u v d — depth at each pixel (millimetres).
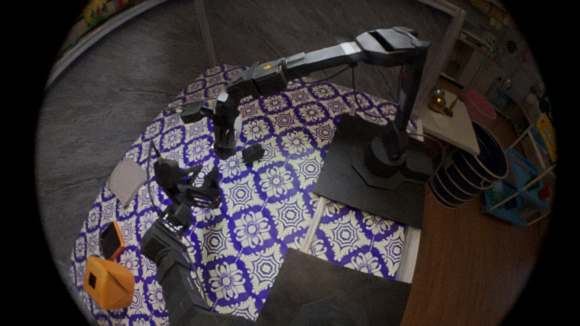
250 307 400
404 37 251
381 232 513
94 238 444
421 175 542
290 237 512
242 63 998
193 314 113
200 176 616
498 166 1022
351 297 394
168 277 167
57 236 311
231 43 897
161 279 166
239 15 735
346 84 875
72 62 278
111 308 257
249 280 442
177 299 134
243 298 413
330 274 431
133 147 693
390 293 390
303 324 353
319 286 415
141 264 430
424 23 478
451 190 1238
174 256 189
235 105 345
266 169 633
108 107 517
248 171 628
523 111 1734
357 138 674
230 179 611
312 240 507
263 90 304
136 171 607
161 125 762
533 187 734
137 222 508
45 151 259
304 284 418
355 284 413
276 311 378
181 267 181
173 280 159
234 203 566
